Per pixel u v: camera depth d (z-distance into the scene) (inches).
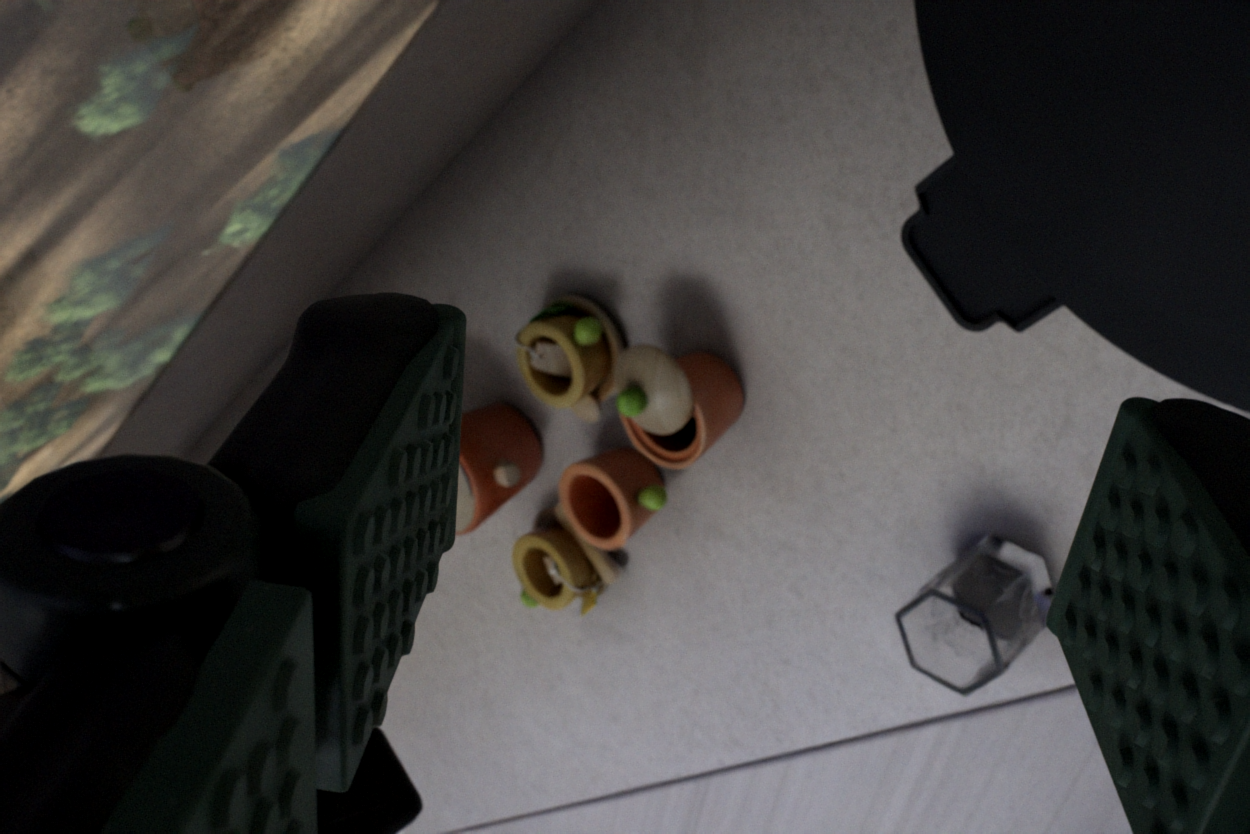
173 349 32.46
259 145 22.97
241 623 2.67
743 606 28.87
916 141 21.67
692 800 32.90
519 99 27.64
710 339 26.52
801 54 22.54
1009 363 22.06
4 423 30.32
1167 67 13.32
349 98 23.23
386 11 20.62
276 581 3.17
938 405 23.36
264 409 3.48
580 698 34.56
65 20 15.71
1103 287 14.87
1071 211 14.76
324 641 3.21
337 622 3.18
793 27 22.44
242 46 18.99
